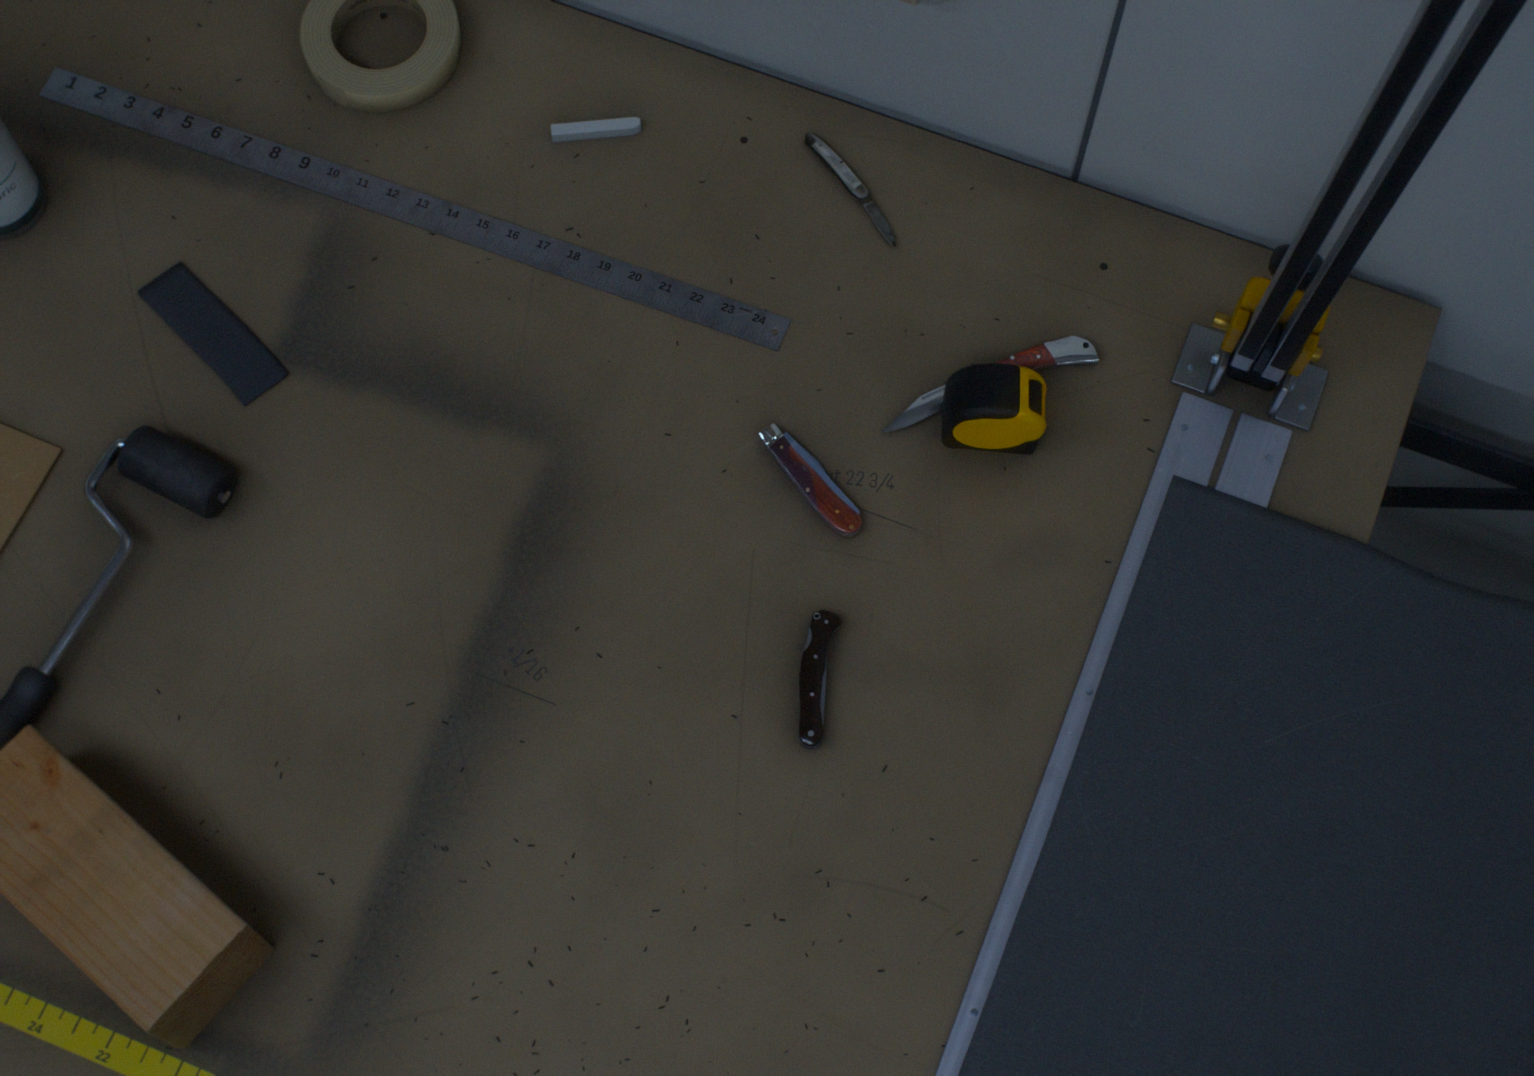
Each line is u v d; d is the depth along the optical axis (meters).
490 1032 1.392
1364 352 1.581
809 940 1.416
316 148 1.639
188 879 1.339
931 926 1.420
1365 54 1.383
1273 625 1.497
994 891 1.429
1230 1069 1.387
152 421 1.552
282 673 1.482
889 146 1.644
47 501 1.528
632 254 1.607
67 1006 1.396
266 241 1.609
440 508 1.529
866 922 1.420
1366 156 1.110
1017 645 1.494
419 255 1.605
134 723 1.467
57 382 1.563
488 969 1.407
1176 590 1.504
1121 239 1.615
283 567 1.511
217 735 1.465
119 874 1.339
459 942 1.413
